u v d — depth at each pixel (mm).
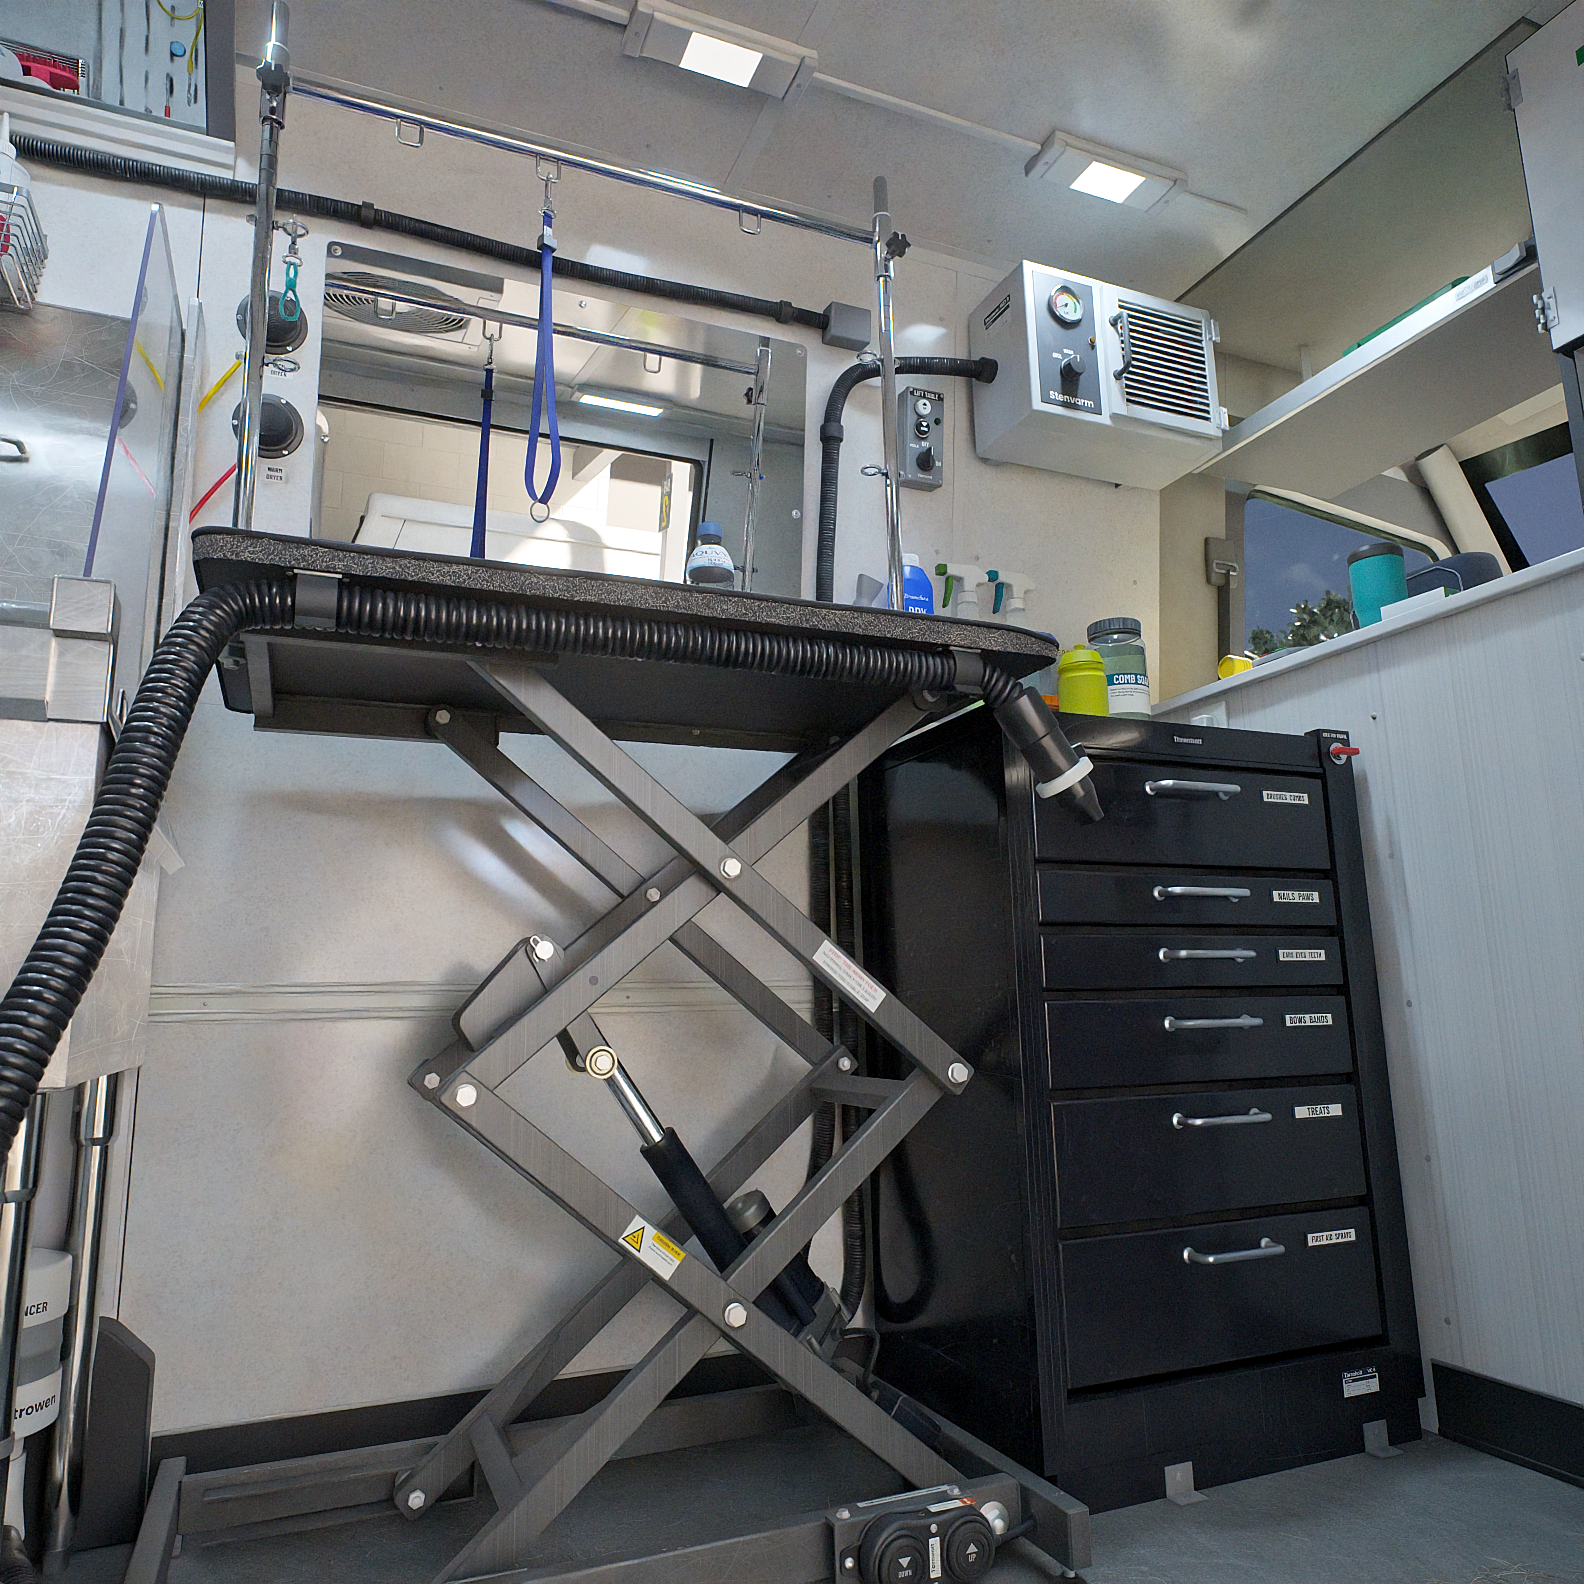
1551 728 1454
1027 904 1436
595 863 1524
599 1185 1130
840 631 1244
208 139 1556
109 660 972
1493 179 1877
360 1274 1491
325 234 1641
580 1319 1384
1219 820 1589
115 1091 1324
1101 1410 1347
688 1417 1468
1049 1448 1313
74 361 1497
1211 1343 1428
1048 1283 1351
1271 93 1698
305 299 1625
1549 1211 1423
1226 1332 1439
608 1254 1616
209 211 1583
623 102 1691
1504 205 1939
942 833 1593
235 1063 1480
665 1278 1138
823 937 1273
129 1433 1315
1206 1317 1432
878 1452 1190
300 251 1626
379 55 1599
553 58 1610
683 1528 1306
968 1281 1471
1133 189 1858
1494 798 1518
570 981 1185
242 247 1597
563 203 1780
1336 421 1990
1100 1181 1408
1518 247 1563
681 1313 1640
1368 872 1692
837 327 1908
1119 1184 1418
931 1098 1320
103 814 852
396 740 1500
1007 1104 1413
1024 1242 1365
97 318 1517
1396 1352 1533
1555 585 1459
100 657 971
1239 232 2005
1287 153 1820
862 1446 1539
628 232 1819
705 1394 1503
